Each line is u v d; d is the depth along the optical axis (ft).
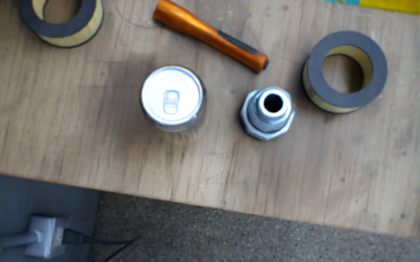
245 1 2.333
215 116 2.279
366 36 2.150
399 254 5.140
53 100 2.291
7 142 2.272
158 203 5.207
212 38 2.245
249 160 2.257
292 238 5.162
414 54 2.303
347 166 2.252
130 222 5.188
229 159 2.258
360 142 2.263
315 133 2.268
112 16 2.330
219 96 2.288
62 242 3.509
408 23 2.318
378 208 2.232
